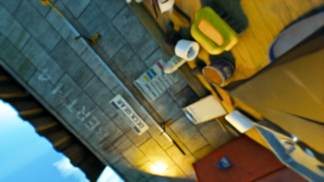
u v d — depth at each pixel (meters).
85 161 0.876
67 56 0.704
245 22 0.179
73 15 0.646
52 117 0.890
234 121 0.423
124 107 0.755
